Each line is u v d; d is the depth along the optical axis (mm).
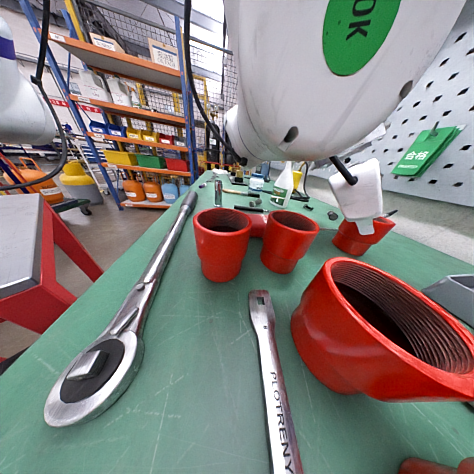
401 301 80
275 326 113
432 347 63
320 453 65
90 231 1308
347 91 56
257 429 68
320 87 54
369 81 54
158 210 1971
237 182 768
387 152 382
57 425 55
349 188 154
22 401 66
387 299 86
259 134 74
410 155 300
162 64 1197
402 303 79
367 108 59
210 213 148
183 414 69
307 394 81
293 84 53
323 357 78
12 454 55
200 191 495
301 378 87
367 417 77
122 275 137
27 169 1125
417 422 77
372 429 73
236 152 195
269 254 164
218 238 102
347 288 106
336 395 83
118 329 82
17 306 137
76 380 64
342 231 239
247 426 69
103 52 1055
